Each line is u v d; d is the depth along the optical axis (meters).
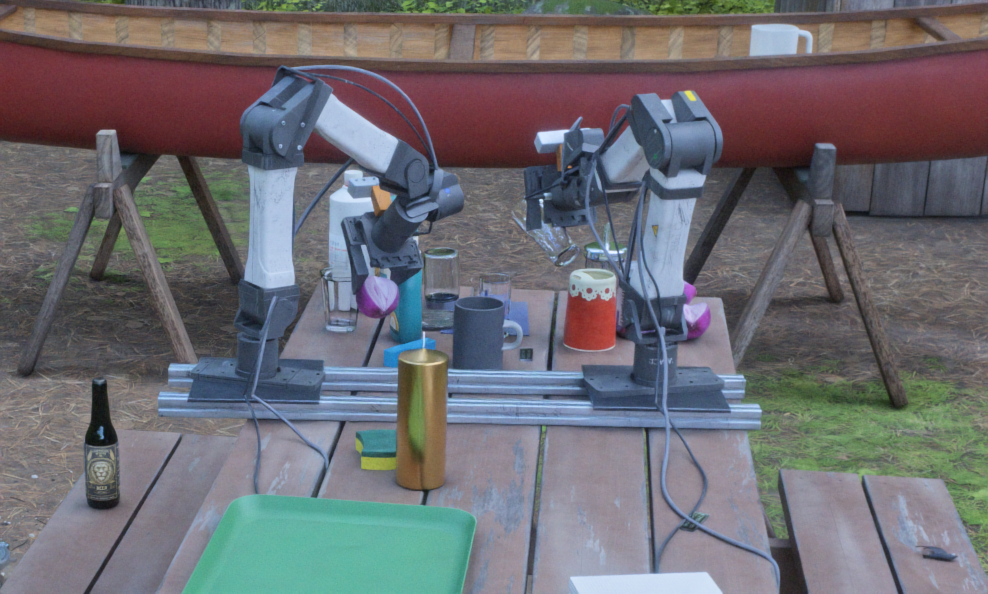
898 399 5.076
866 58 4.983
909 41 5.601
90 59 5.207
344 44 5.873
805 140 5.089
